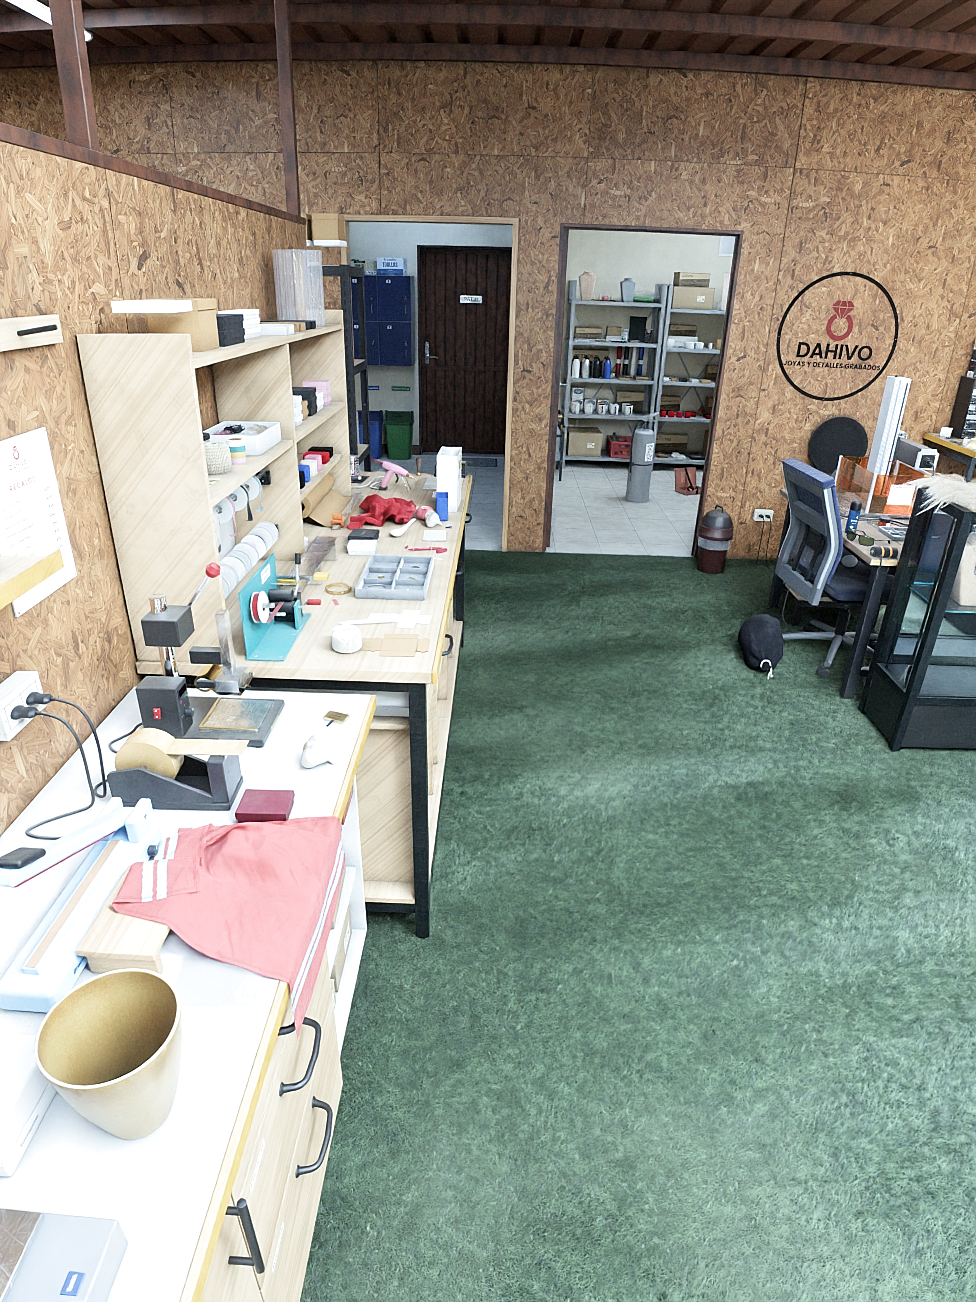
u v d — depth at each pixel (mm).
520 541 5259
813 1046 1851
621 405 7731
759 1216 1487
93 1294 643
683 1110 1704
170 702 1481
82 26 1401
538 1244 1444
